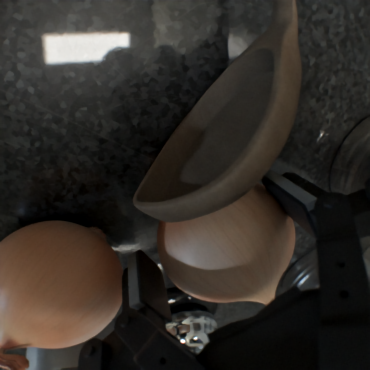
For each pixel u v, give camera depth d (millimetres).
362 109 166
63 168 138
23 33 97
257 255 106
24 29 97
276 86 76
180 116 139
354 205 83
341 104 159
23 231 119
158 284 120
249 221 109
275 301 69
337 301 53
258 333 62
